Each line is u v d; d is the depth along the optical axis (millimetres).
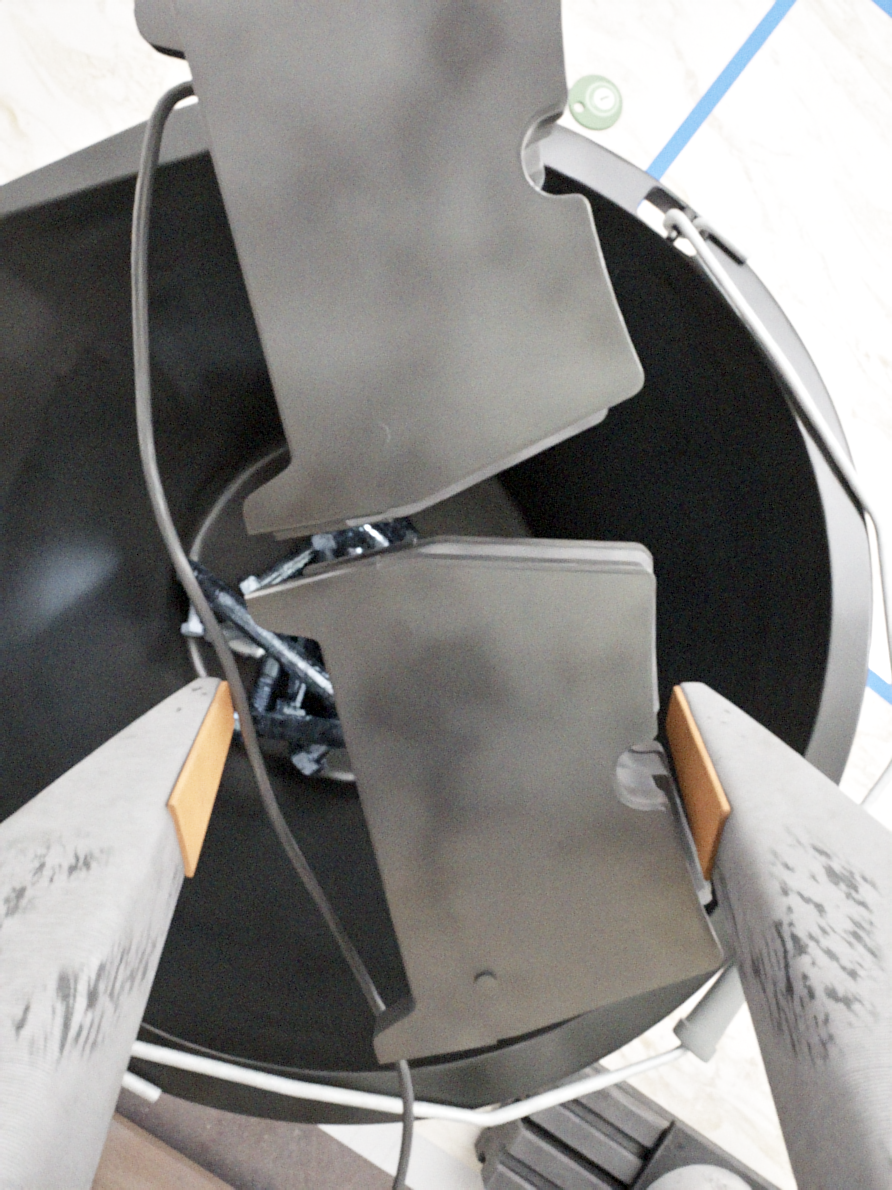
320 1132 1219
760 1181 504
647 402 353
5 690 300
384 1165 520
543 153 276
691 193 567
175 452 422
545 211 116
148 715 145
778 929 110
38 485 319
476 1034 147
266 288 119
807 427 286
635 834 138
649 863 139
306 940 327
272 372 123
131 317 311
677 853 138
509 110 113
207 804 144
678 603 379
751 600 327
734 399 308
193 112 260
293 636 490
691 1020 275
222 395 415
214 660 497
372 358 121
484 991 144
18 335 281
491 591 129
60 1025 95
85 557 371
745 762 136
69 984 99
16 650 313
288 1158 1211
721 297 283
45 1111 90
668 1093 545
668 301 302
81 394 319
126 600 421
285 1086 248
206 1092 251
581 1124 495
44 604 337
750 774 134
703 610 359
